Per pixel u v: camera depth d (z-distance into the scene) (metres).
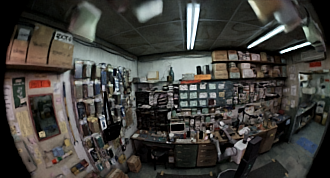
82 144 0.712
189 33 1.138
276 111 1.664
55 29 0.401
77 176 0.423
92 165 0.724
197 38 1.458
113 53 1.458
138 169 1.493
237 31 1.063
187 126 1.917
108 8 0.602
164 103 1.991
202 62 2.081
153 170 1.546
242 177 0.642
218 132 1.750
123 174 1.035
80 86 0.767
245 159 0.685
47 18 0.248
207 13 0.798
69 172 0.355
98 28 0.865
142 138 1.729
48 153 0.233
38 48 0.210
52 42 0.339
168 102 2.151
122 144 1.408
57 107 0.509
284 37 0.713
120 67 1.645
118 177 0.906
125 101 1.637
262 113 1.714
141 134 1.904
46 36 0.258
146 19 0.908
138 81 2.084
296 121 0.970
